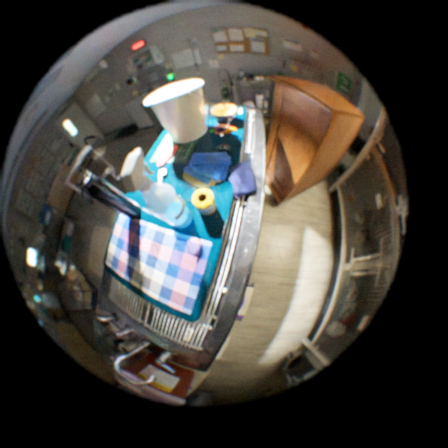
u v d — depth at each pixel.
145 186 0.232
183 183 0.500
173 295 0.337
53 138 1.491
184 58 1.183
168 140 0.645
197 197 0.377
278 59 0.786
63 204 2.178
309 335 0.483
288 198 1.137
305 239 1.068
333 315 0.394
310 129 0.471
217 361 0.636
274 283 0.982
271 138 0.896
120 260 0.422
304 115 0.453
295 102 0.446
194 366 0.196
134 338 0.280
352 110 0.225
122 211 0.402
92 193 0.279
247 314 0.904
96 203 2.013
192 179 0.491
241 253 0.381
